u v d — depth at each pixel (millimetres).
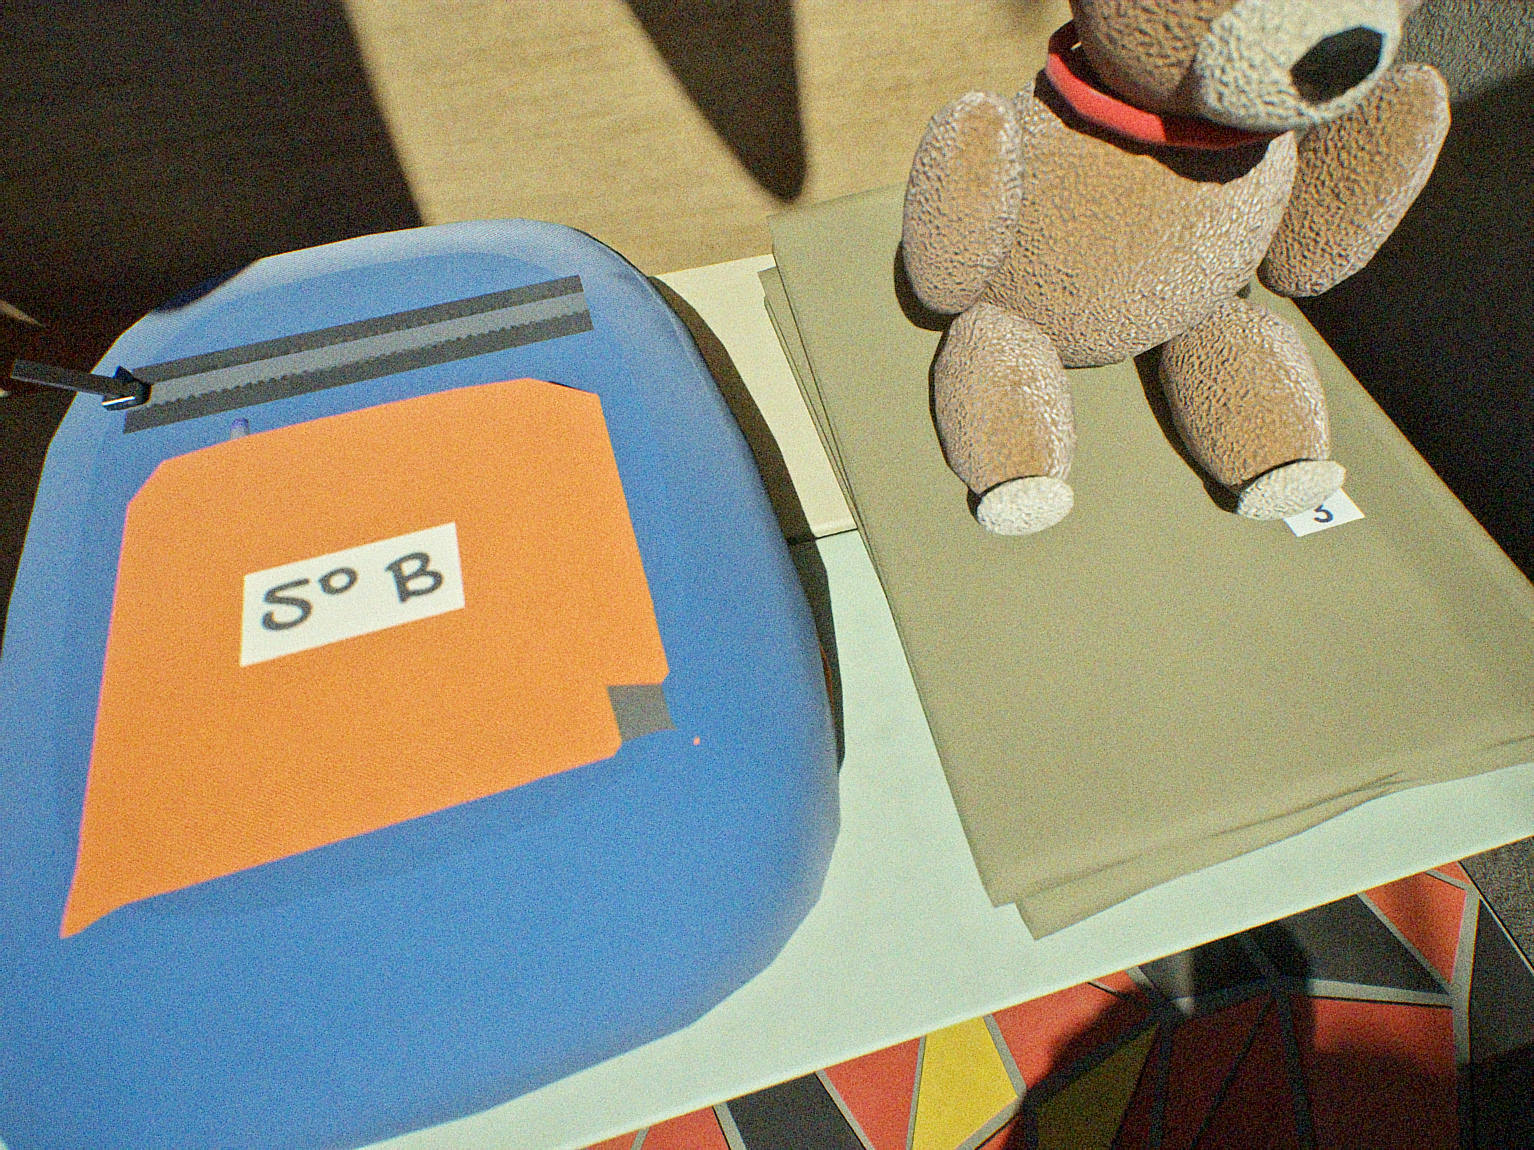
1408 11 192
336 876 198
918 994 258
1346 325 421
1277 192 260
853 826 286
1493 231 342
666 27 394
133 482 263
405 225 442
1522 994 402
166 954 191
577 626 218
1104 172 245
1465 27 334
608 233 481
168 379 285
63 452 276
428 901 197
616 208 469
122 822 194
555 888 200
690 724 220
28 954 193
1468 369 366
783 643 240
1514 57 319
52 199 381
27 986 190
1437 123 234
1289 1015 398
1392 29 184
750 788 215
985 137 229
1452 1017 396
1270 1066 386
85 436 277
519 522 234
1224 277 272
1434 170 359
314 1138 188
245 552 228
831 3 406
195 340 298
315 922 194
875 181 502
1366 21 177
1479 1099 379
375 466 243
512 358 292
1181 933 267
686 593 240
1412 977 405
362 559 225
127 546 247
